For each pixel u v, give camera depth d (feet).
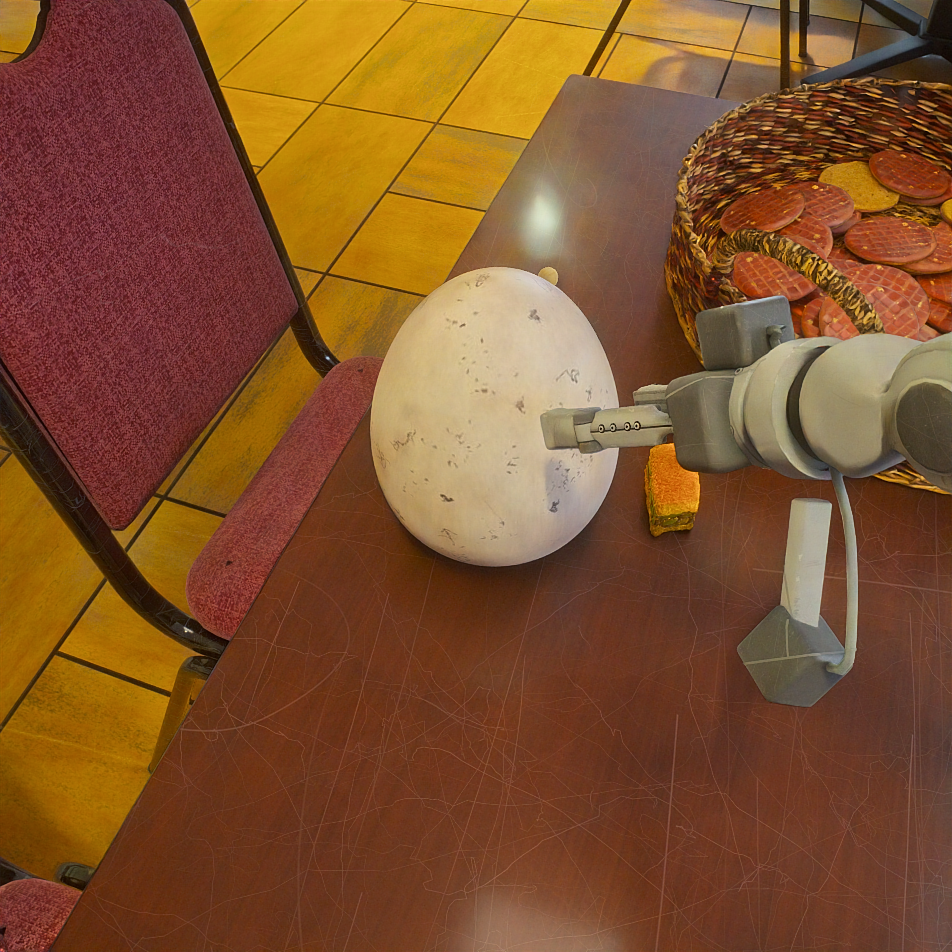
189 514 5.126
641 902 1.490
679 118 2.987
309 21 8.864
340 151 7.397
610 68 8.212
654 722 1.687
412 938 1.459
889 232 2.455
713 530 1.956
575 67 8.227
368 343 5.976
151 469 2.965
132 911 1.485
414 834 1.564
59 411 2.632
